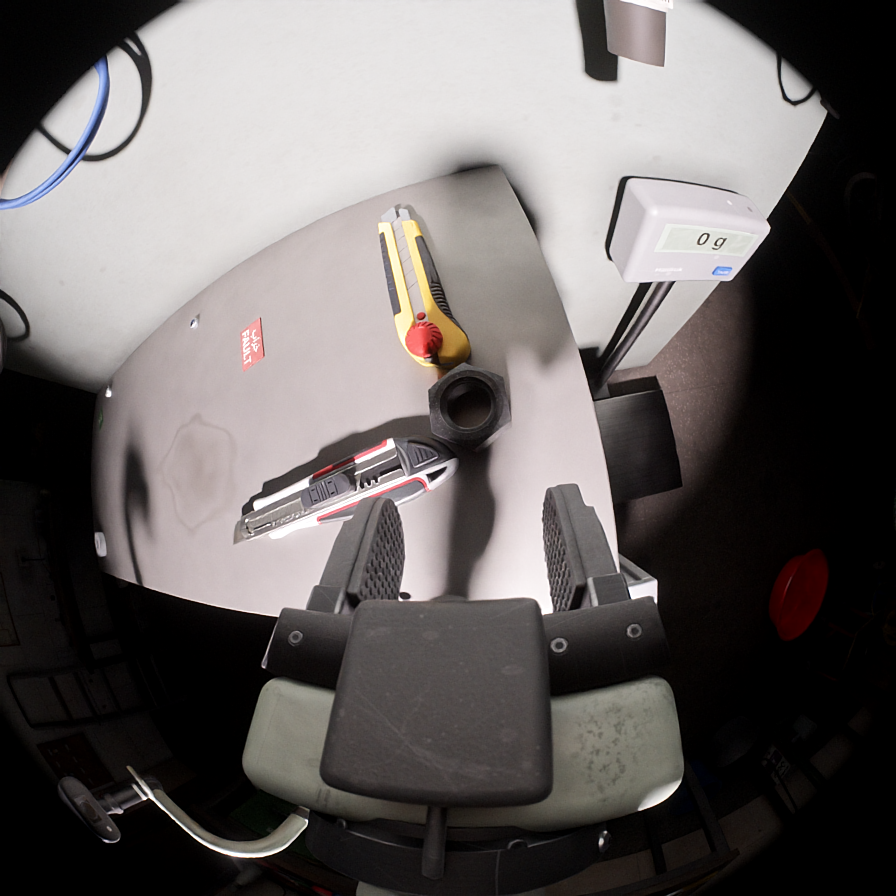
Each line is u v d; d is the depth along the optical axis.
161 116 0.071
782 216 0.757
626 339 0.608
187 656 1.365
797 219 0.468
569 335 0.213
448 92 0.152
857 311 0.312
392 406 0.237
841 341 0.646
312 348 0.261
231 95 0.094
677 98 0.102
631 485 0.884
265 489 0.258
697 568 0.853
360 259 0.263
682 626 0.834
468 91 0.151
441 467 0.211
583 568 0.081
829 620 0.472
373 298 0.253
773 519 0.772
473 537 0.214
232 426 0.276
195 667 1.341
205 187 0.181
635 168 0.227
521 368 0.219
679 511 0.900
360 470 0.222
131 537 0.325
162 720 1.057
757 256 0.843
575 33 0.067
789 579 0.614
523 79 0.134
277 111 0.133
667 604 0.866
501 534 0.210
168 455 0.305
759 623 0.719
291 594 0.242
